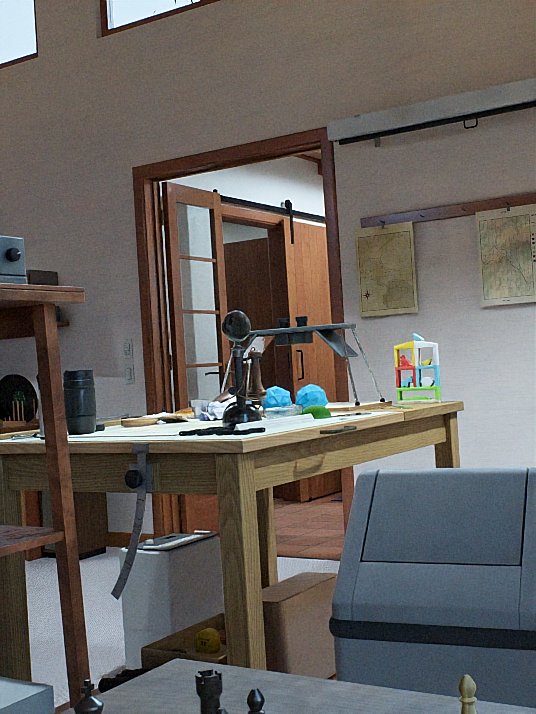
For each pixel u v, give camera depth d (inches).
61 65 236.89
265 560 131.27
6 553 71.10
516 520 60.90
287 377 289.35
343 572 62.92
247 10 207.48
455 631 58.21
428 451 187.56
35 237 243.05
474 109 172.00
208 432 83.71
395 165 189.84
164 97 220.08
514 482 62.77
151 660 104.53
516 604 57.23
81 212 234.52
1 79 248.20
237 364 90.44
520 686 56.89
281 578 185.68
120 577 83.48
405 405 115.27
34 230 243.18
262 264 299.43
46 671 135.61
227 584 78.44
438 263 185.53
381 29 190.75
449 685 58.63
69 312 237.43
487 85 179.50
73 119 235.19
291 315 284.32
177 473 81.81
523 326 176.96
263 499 131.21
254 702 32.33
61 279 238.61
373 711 35.02
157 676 40.57
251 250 301.48
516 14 176.27
